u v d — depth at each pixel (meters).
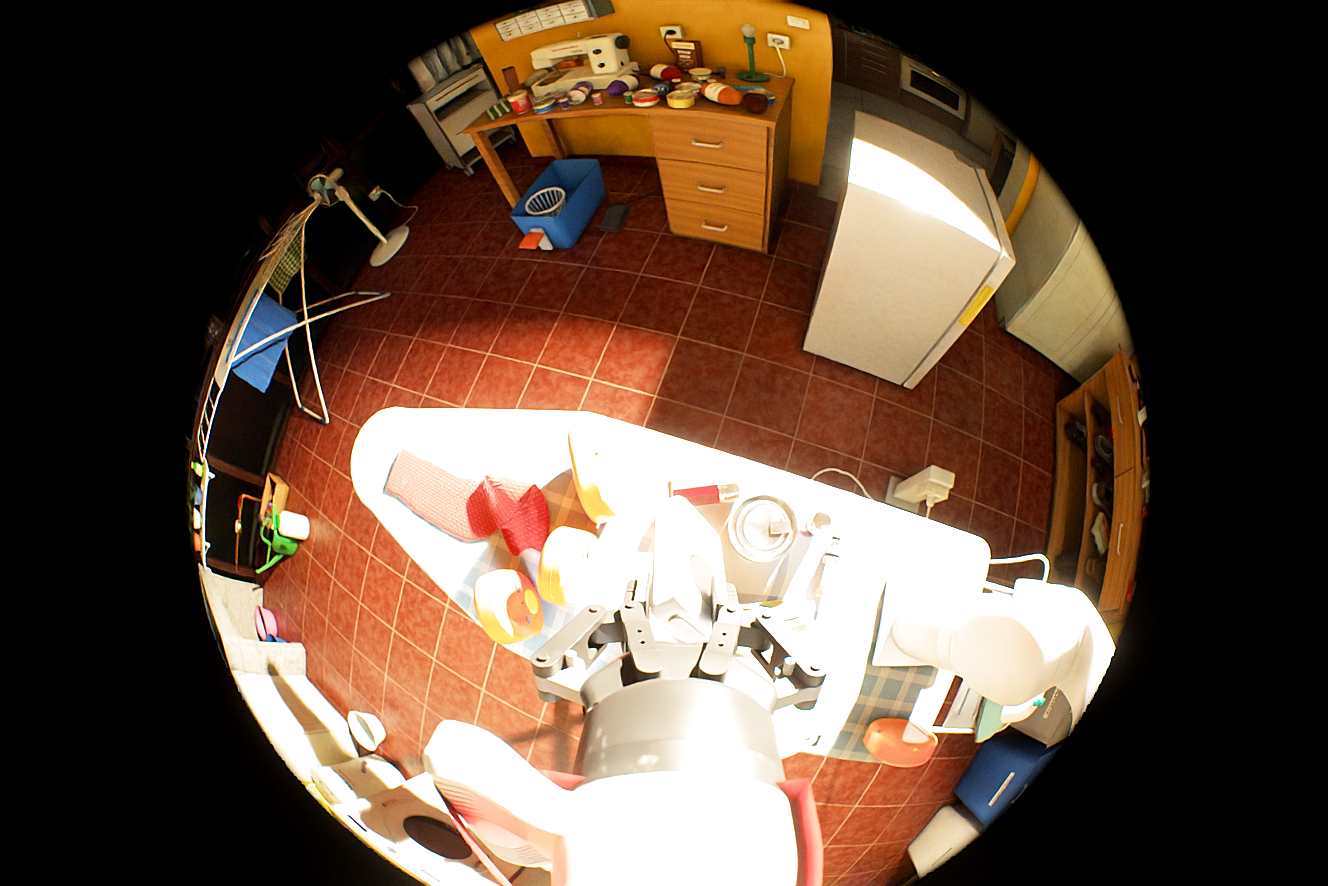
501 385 1.663
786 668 0.179
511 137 2.067
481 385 1.678
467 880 0.619
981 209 0.666
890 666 0.491
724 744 0.107
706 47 0.971
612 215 1.750
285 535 1.496
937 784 1.056
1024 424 1.348
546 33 0.888
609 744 0.112
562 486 0.605
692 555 0.282
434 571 0.602
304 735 0.932
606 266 1.734
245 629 1.367
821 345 1.438
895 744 0.366
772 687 0.164
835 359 1.486
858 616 0.514
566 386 1.621
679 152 1.182
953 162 0.713
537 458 0.619
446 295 1.841
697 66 0.994
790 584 0.537
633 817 0.080
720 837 0.072
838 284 1.085
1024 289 1.153
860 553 0.533
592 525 0.587
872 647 0.502
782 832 0.080
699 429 1.518
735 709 0.125
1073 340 1.067
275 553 1.691
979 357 1.440
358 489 0.657
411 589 1.522
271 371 1.315
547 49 0.847
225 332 1.001
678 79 0.968
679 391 1.559
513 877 0.818
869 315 1.154
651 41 0.976
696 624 0.247
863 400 1.467
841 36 1.306
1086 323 0.902
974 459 1.359
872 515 0.542
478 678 1.410
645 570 0.565
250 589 1.512
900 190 0.693
